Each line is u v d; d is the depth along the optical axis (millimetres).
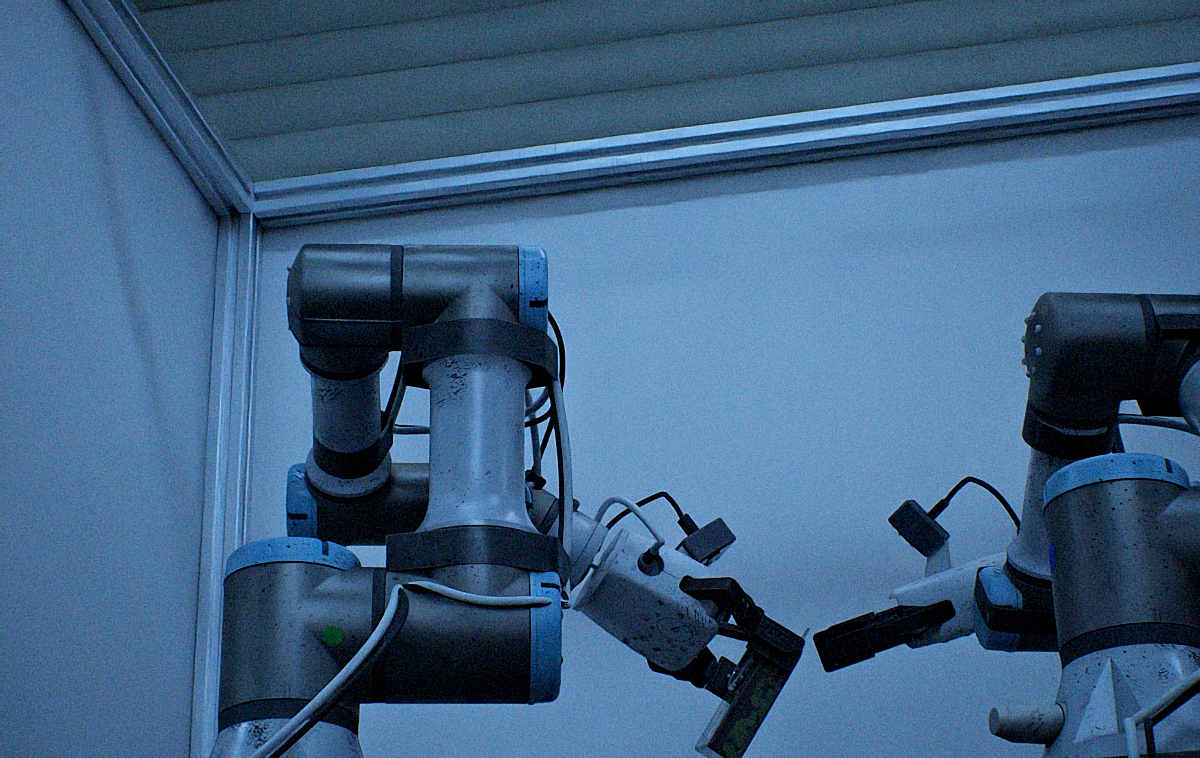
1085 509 1485
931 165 2622
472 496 1614
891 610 1881
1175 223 2532
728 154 2638
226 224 2734
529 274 1674
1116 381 1686
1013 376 2497
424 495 1824
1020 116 2580
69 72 2355
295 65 2993
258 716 1538
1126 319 1682
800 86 2830
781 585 2454
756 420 2537
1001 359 2508
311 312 1664
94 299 2354
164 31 3057
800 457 2509
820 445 2510
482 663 1570
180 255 2606
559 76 2906
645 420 2565
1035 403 1718
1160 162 2565
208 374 2652
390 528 1827
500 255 1682
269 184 2744
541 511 1917
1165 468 1493
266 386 2680
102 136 2422
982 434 2477
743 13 2893
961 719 2357
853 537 2460
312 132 2953
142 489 2424
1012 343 2513
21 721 2089
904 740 2360
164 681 2425
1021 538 1774
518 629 1569
